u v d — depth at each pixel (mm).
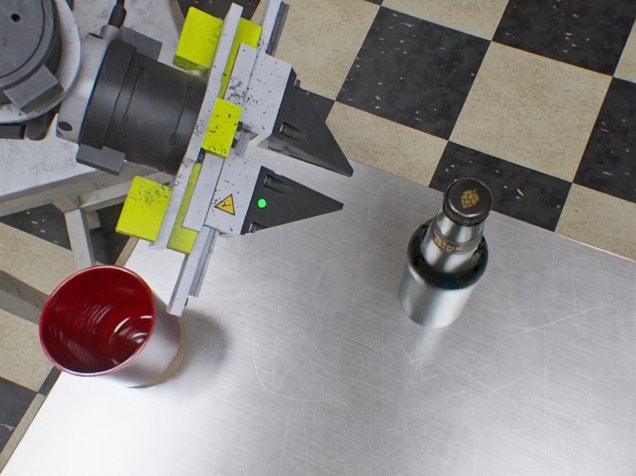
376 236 628
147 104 347
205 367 595
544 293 603
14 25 260
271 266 623
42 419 588
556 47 1728
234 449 570
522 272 610
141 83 347
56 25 265
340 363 590
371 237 628
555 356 584
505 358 585
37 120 347
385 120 1684
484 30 1757
